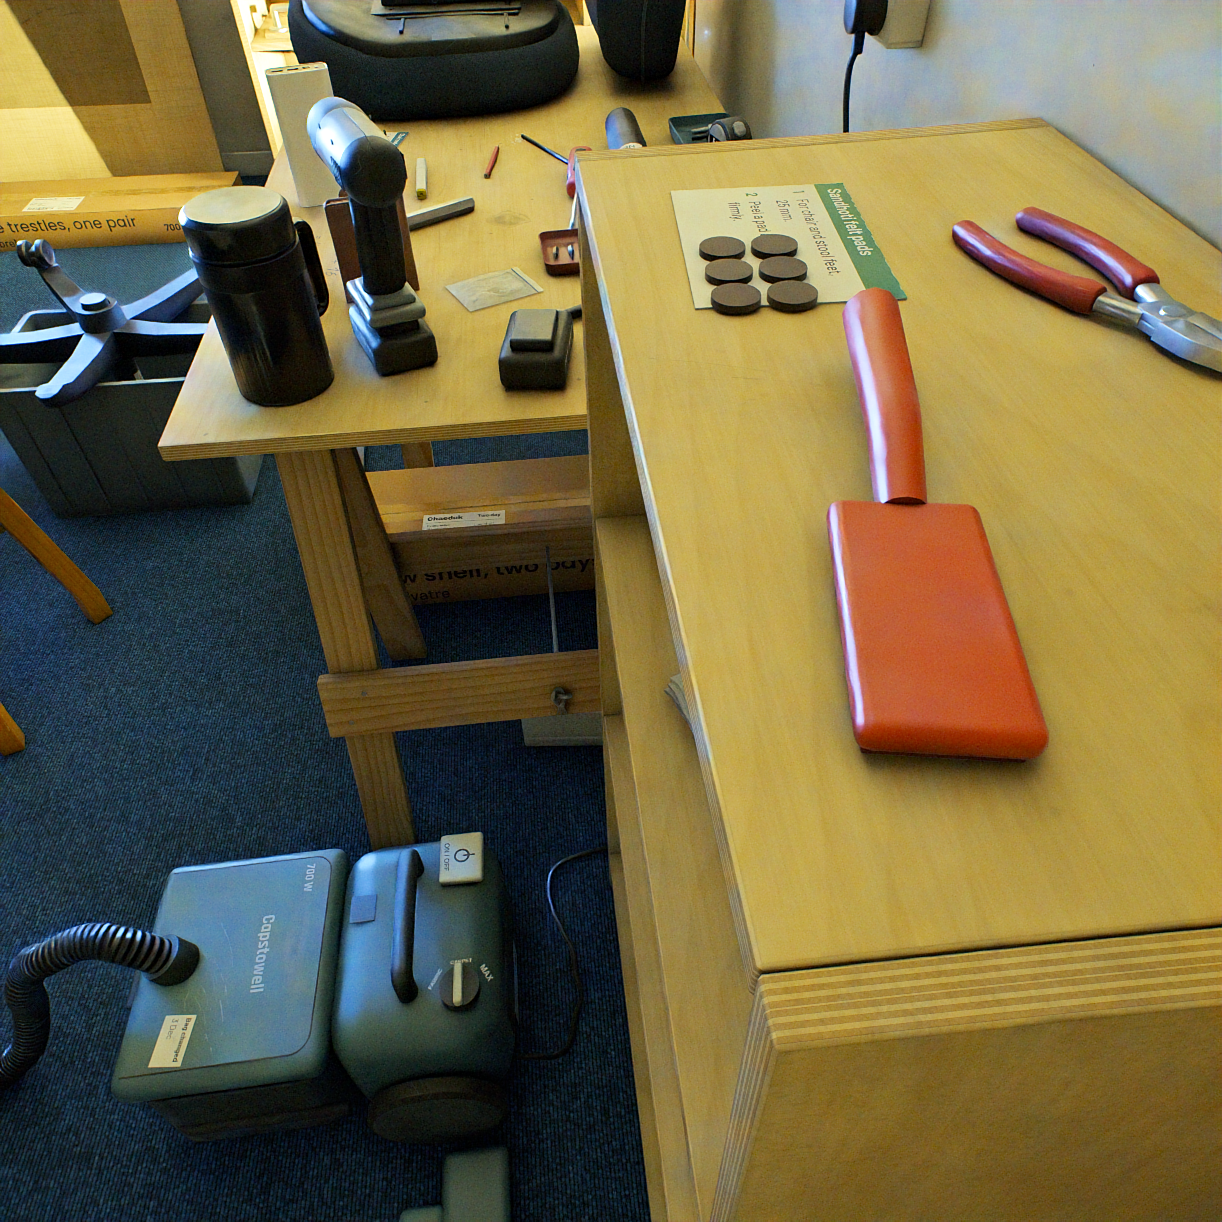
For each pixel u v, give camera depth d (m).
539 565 1.654
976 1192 0.319
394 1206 1.022
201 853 1.338
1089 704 0.276
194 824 1.372
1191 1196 0.353
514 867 1.307
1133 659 0.288
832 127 1.062
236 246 0.748
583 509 1.704
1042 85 0.642
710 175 0.582
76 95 2.896
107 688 1.567
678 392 0.405
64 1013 1.182
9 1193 1.045
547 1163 1.046
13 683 1.582
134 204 2.796
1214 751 0.263
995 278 0.472
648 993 0.797
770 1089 0.226
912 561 0.299
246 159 3.194
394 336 0.872
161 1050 0.948
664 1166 0.705
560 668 1.168
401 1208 1.020
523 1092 1.098
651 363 0.423
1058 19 0.618
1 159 2.982
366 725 1.184
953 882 0.236
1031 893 0.234
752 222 0.527
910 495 0.318
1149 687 0.280
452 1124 1.011
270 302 0.786
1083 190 0.546
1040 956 0.222
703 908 0.552
